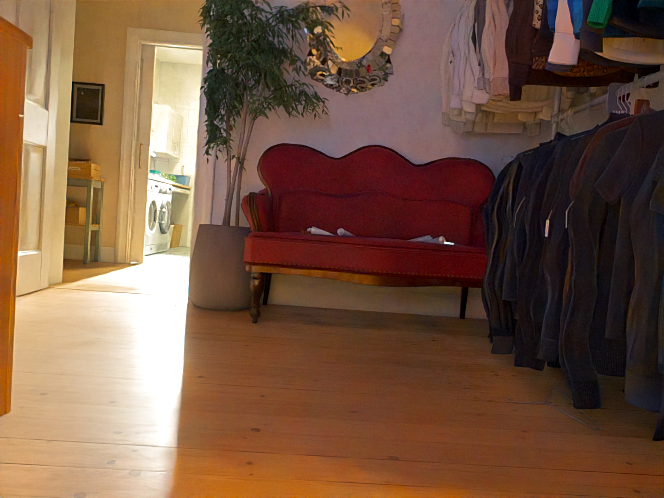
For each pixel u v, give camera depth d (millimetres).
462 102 2792
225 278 2902
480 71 2657
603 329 1523
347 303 3338
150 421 1353
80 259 5014
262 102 2849
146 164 5057
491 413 1609
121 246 5026
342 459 1220
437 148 3324
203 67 3229
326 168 3151
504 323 2155
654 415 1709
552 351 1688
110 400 1477
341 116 3291
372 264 2626
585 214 1506
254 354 2084
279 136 3283
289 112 2994
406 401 1660
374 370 1986
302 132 3287
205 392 1602
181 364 1873
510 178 2128
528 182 1992
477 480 1167
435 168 3187
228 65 3168
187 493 1022
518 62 2056
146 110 5030
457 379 1951
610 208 1509
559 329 1685
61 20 3288
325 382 1792
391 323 2973
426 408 1610
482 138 3332
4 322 984
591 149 1545
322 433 1360
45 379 1608
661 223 1199
